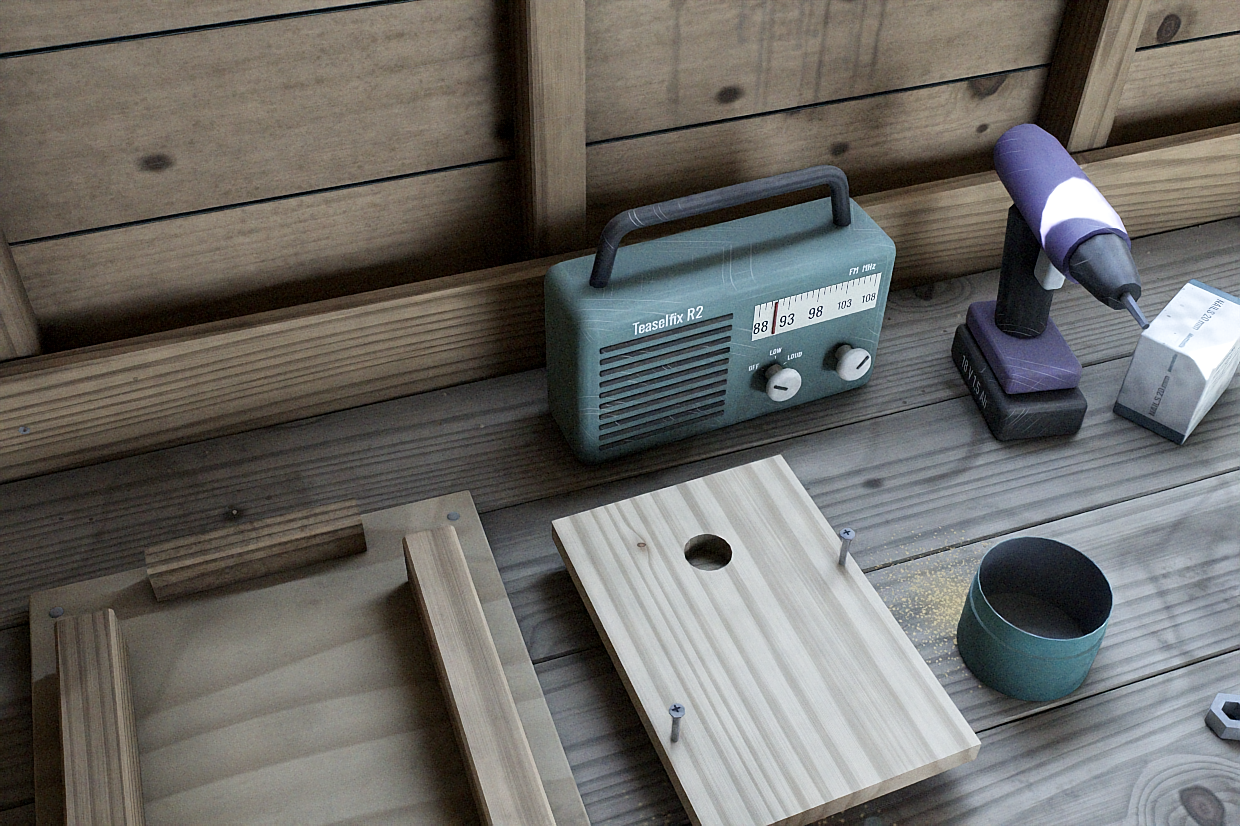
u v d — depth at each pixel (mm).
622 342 777
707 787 640
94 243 813
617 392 801
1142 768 694
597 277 777
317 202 847
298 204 844
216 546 741
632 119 887
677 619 714
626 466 849
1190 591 782
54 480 831
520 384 904
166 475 836
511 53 818
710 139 920
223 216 831
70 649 676
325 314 830
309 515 760
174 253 837
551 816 614
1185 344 839
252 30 757
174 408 837
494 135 859
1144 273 1009
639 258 804
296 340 834
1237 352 869
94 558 785
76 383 799
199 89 770
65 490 825
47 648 722
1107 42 925
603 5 823
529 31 769
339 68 791
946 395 904
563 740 700
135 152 783
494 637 733
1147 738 707
